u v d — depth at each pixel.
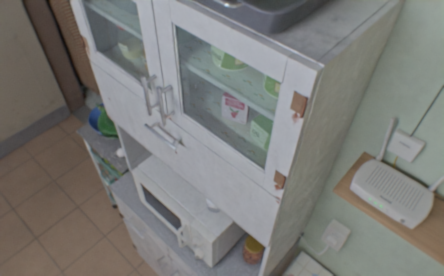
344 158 1.084
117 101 1.227
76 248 2.362
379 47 0.754
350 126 0.995
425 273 1.121
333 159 1.077
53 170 2.780
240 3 0.559
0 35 2.347
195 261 1.420
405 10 0.719
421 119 0.822
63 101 3.014
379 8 0.660
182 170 1.166
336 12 0.651
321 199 1.286
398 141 0.885
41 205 2.576
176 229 1.450
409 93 0.814
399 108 0.854
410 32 0.736
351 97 0.808
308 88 0.572
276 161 0.754
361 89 0.843
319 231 1.416
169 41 0.781
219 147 0.897
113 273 2.253
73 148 2.925
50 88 2.850
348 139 1.028
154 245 1.700
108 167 1.923
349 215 1.226
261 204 0.912
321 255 1.514
